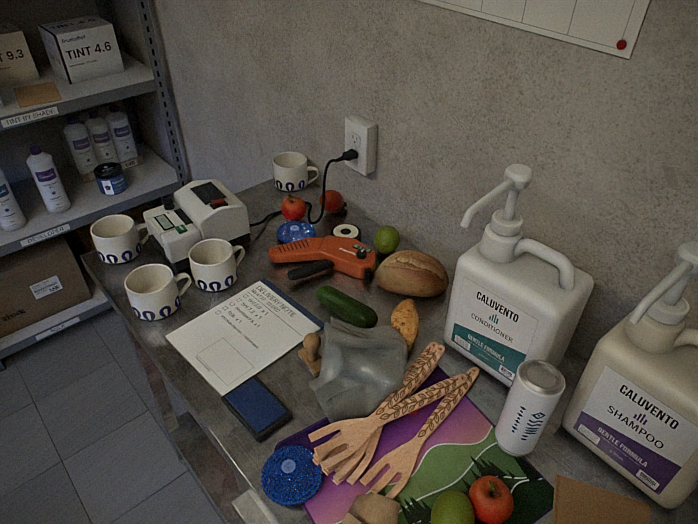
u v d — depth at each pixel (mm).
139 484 1683
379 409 828
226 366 927
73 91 1757
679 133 693
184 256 1105
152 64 1824
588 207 841
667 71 673
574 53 754
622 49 700
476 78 900
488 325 859
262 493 757
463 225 708
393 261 1056
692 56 645
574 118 795
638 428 712
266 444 817
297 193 1377
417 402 839
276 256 1129
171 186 2119
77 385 1976
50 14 1917
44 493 1656
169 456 1759
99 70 1845
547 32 768
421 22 939
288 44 1273
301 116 1362
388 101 1090
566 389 906
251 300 1057
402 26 977
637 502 753
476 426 845
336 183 1369
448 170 1042
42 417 1868
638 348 696
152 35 1776
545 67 796
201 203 1118
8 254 1976
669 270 782
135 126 2323
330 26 1129
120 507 1626
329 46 1160
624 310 870
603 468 794
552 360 861
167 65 1885
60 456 1754
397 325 965
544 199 898
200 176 2099
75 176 2143
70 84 1802
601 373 724
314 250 1140
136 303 988
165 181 2123
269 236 1231
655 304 667
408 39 979
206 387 898
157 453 1767
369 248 1138
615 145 765
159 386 1475
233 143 1740
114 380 1996
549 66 791
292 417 855
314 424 844
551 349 811
